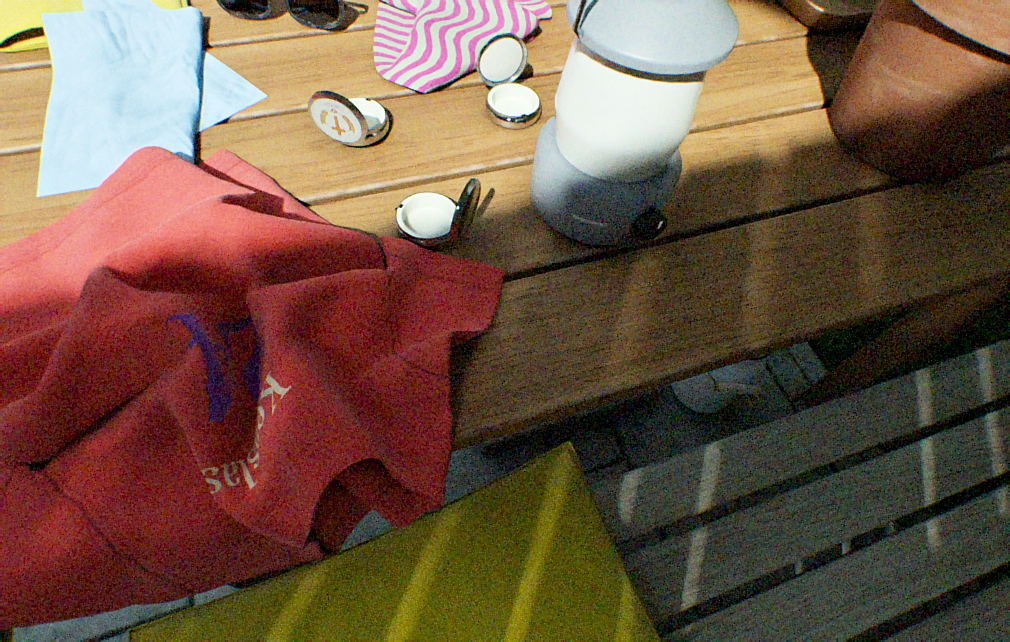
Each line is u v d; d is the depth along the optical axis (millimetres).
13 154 430
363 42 535
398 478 301
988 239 458
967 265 441
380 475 307
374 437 316
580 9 289
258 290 327
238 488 282
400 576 445
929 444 672
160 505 294
